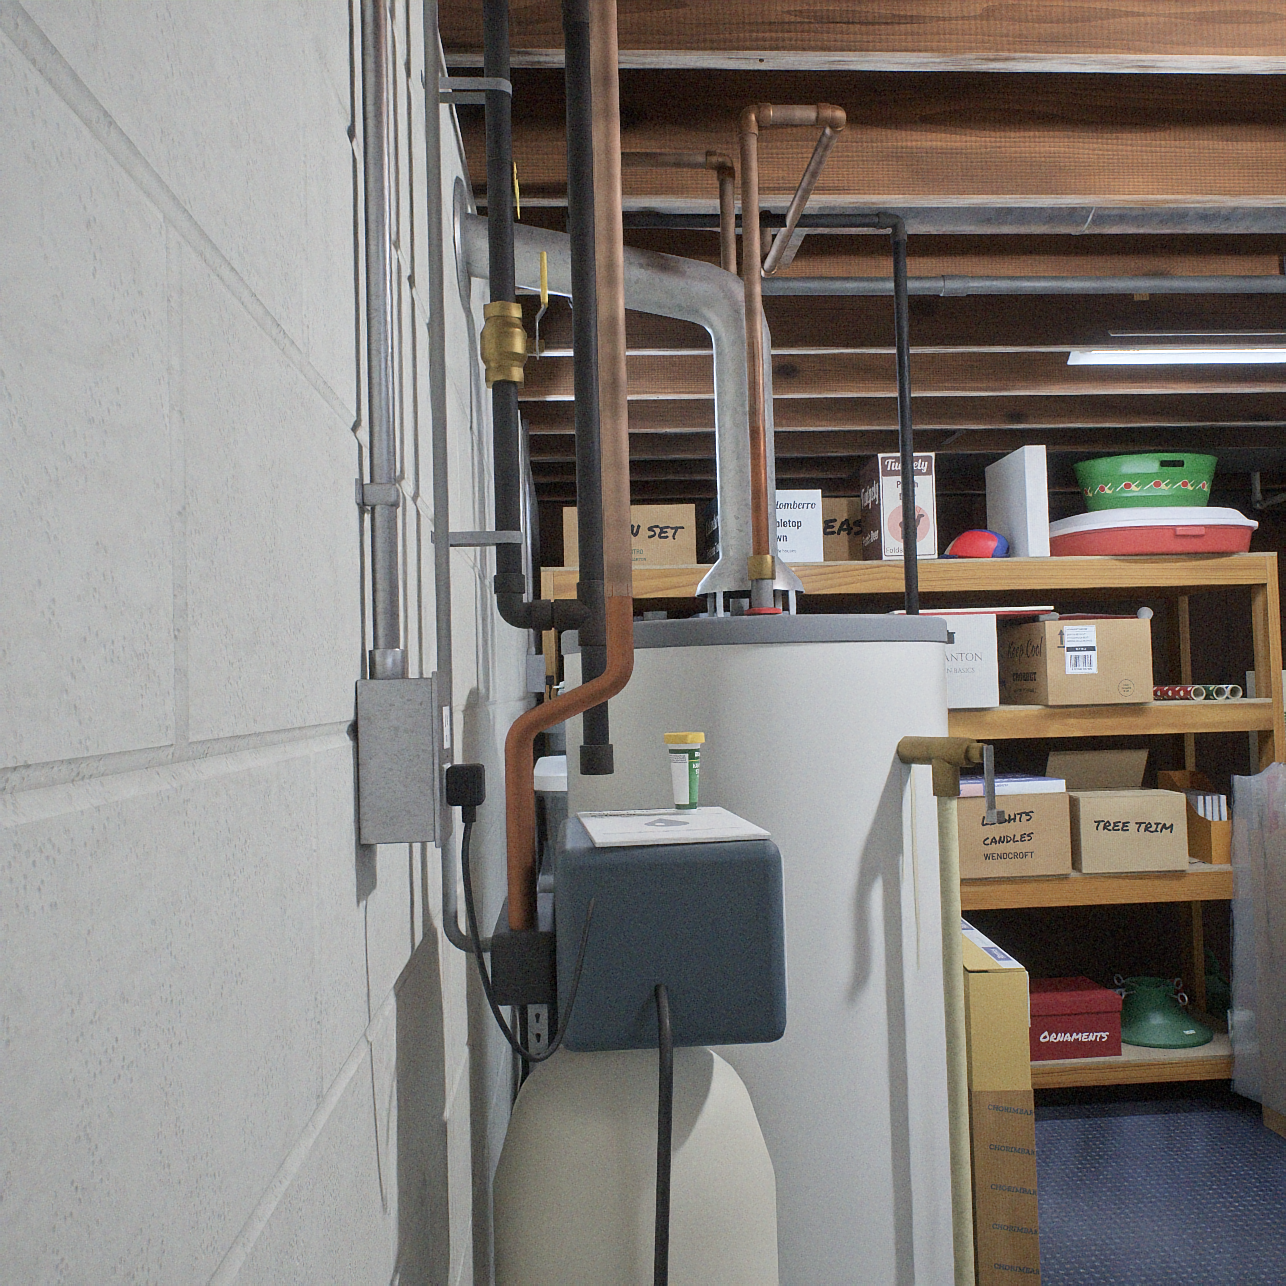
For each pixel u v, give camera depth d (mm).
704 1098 906
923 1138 1300
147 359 377
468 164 1778
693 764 1026
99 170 343
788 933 1249
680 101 1804
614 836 889
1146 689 3500
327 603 641
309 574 599
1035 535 3524
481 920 1564
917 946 1309
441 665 1025
